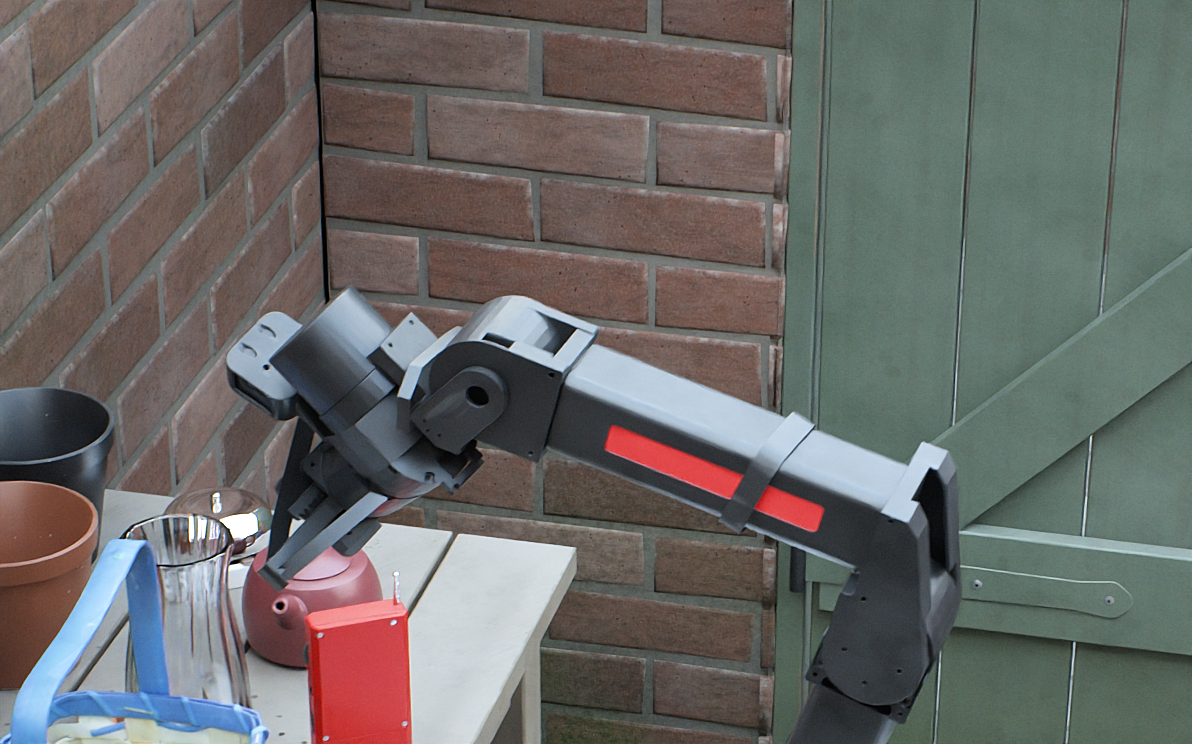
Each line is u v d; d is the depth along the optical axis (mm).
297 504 1993
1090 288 3287
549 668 3602
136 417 2945
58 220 2715
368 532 2023
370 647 2190
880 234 3297
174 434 3045
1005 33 3175
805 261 3324
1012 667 3509
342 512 2010
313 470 1989
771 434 1867
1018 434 3354
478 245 3374
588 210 3333
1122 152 3213
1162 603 3418
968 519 3410
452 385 1863
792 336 3366
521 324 1877
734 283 3346
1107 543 3409
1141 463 3370
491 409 1864
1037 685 3515
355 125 3332
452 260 3385
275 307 3279
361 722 2215
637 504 3488
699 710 3597
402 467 1903
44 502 2346
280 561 1977
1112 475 3382
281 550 1978
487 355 1856
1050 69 3185
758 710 3585
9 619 2276
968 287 3308
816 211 3297
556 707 3629
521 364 1853
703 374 3401
